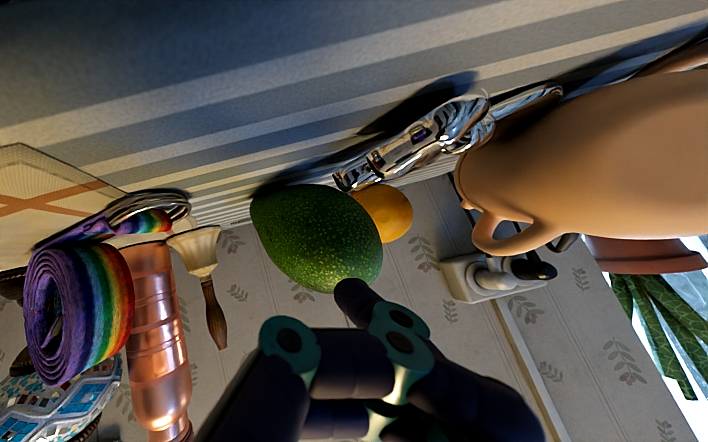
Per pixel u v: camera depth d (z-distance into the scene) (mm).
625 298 436
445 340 406
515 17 55
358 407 56
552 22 60
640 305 422
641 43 84
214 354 423
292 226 116
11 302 463
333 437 56
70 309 121
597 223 89
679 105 74
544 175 95
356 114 84
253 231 465
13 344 446
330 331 55
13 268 237
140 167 84
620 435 366
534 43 67
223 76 50
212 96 56
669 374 421
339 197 117
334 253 103
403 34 51
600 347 391
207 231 282
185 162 89
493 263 367
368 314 75
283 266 126
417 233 446
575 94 125
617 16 64
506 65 76
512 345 396
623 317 398
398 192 238
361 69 60
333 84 63
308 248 109
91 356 132
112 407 414
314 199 117
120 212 114
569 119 91
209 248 290
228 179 123
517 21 56
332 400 57
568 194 91
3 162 59
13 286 240
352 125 93
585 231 96
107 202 109
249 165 110
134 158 76
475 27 55
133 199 106
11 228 112
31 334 154
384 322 58
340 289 87
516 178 105
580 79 105
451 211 451
